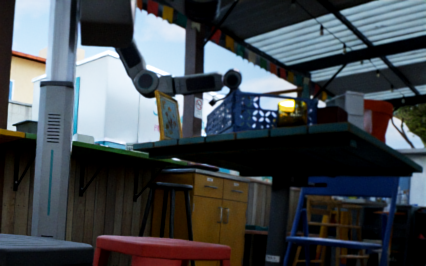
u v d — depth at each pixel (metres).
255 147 1.066
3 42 2.768
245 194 3.601
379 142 0.912
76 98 6.207
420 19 3.538
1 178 2.873
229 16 4.243
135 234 3.567
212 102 1.470
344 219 3.983
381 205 2.959
